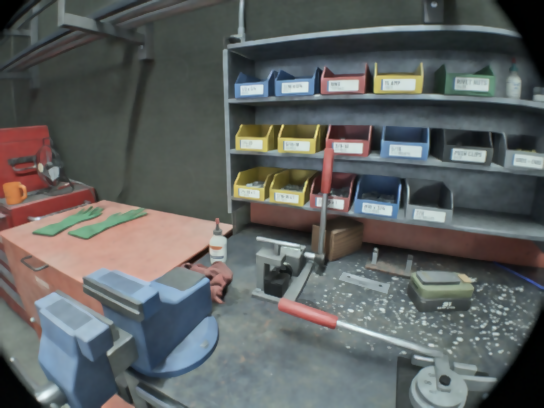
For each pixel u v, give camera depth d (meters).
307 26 0.800
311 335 0.489
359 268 0.722
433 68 0.680
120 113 1.248
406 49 0.688
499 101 0.497
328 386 0.382
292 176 0.916
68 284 0.697
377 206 0.658
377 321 0.519
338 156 0.678
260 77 0.903
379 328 0.500
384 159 0.632
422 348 0.376
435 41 0.594
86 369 0.274
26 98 1.655
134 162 1.281
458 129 0.672
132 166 1.294
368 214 0.673
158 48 1.063
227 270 0.687
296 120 0.885
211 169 1.089
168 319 0.399
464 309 0.525
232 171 0.844
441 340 0.455
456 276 0.544
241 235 0.940
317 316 0.438
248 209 1.057
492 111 0.639
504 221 0.610
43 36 1.422
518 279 0.616
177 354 0.410
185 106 1.071
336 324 0.427
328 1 0.754
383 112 0.765
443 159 0.569
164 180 1.220
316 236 0.795
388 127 0.752
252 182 0.936
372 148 0.803
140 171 1.277
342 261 0.761
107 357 0.303
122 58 1.164
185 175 1.157
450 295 0.521
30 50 1.039
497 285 0.604
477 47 0.590
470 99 0.522
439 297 0.524
